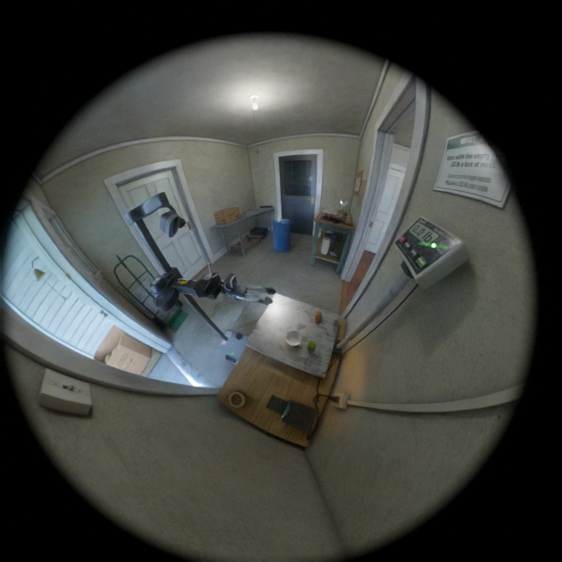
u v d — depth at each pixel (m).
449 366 0.073
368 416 0.233
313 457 0.315
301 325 0.867
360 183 1.055
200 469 0.129
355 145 0.889
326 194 1.978
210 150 1.111
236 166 1.749
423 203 0.158
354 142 0.850
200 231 1.883
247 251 2.641
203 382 1.054
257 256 2.450
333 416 0.435
